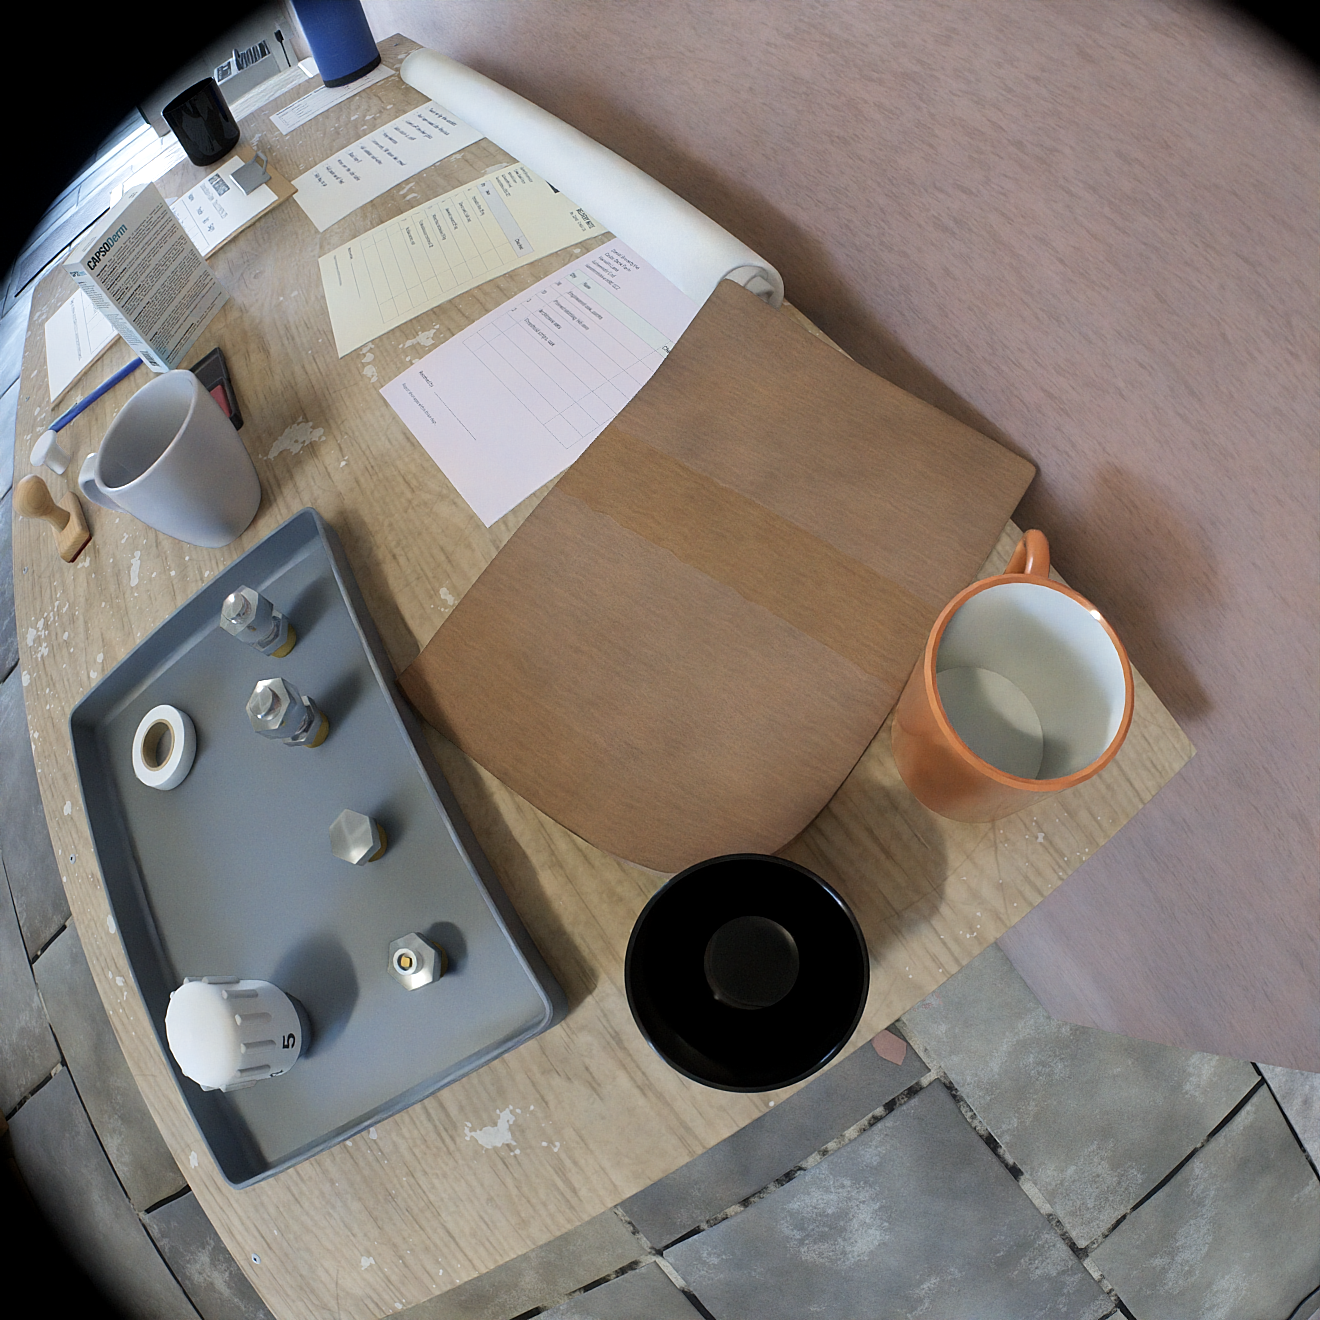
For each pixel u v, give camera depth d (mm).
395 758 353
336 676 365
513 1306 937
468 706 359
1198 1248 930
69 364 460
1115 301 270
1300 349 203
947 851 341
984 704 353
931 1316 929
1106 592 412
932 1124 1022
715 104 389
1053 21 180
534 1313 939
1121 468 338
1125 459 332
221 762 354
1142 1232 949
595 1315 937
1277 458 246
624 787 347
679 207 400
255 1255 280
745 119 380
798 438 396
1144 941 625
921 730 284
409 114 529
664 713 357
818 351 404
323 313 446
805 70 306
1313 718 306
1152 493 329
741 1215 989
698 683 360
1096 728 284
